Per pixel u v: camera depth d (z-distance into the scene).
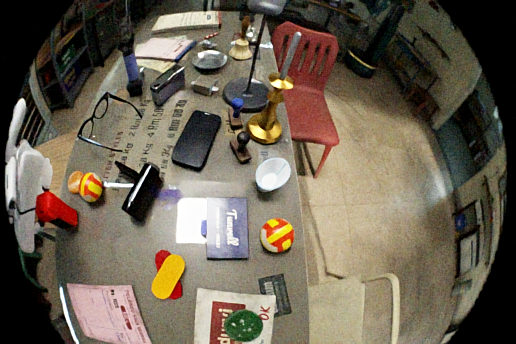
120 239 0.344
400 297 1.195
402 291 1.220
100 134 0.428
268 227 0.360
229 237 0.376
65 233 0.304
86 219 0.338
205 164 0.450
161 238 0.367
